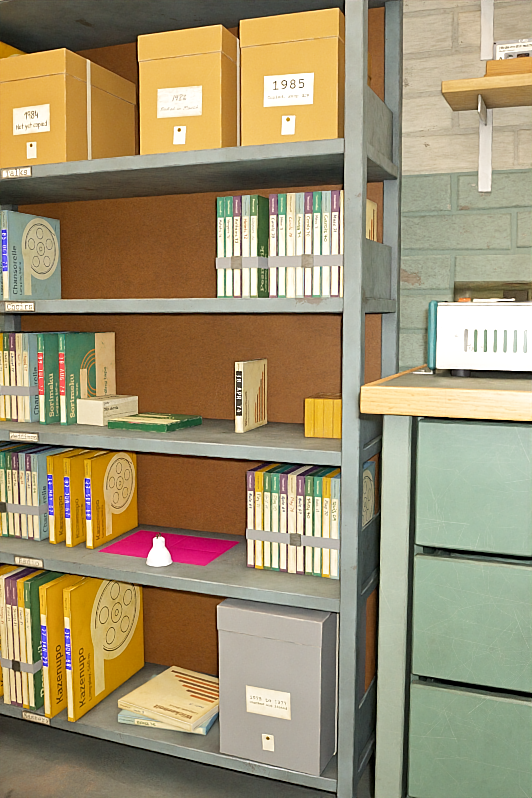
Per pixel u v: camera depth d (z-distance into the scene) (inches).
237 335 64.23
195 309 52.70
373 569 56.66
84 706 61.13
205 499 66.84
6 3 56.18
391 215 57.73
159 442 54.74
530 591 34.99
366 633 62.73
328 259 52.82
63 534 64.04
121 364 68.53
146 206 66.10
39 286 66.05
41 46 65.67
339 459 50.05
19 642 61.54
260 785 60.28
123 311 54.76
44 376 61.63
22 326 72.02
